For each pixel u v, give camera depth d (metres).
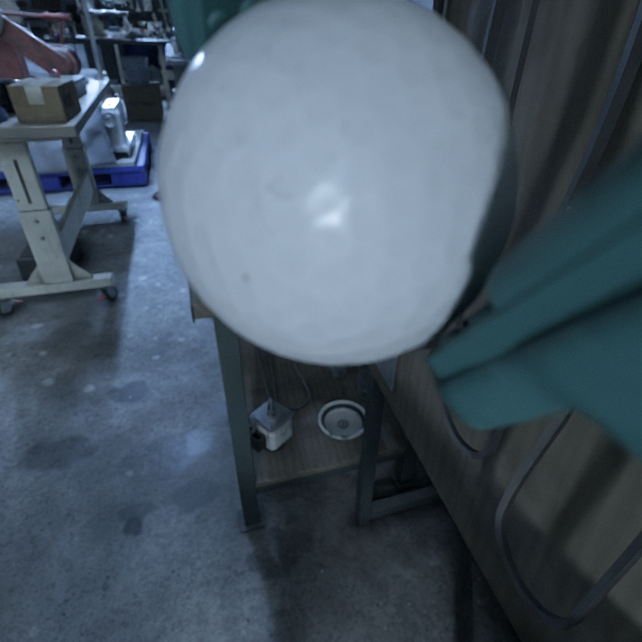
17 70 2.066
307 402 1.296
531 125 0.363
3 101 1.578
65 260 1.837
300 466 1.122
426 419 0.639
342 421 1.246
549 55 0.336
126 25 4.755
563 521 0.396
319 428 1.227
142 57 4.954
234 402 0.914
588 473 0.359
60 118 1.527
